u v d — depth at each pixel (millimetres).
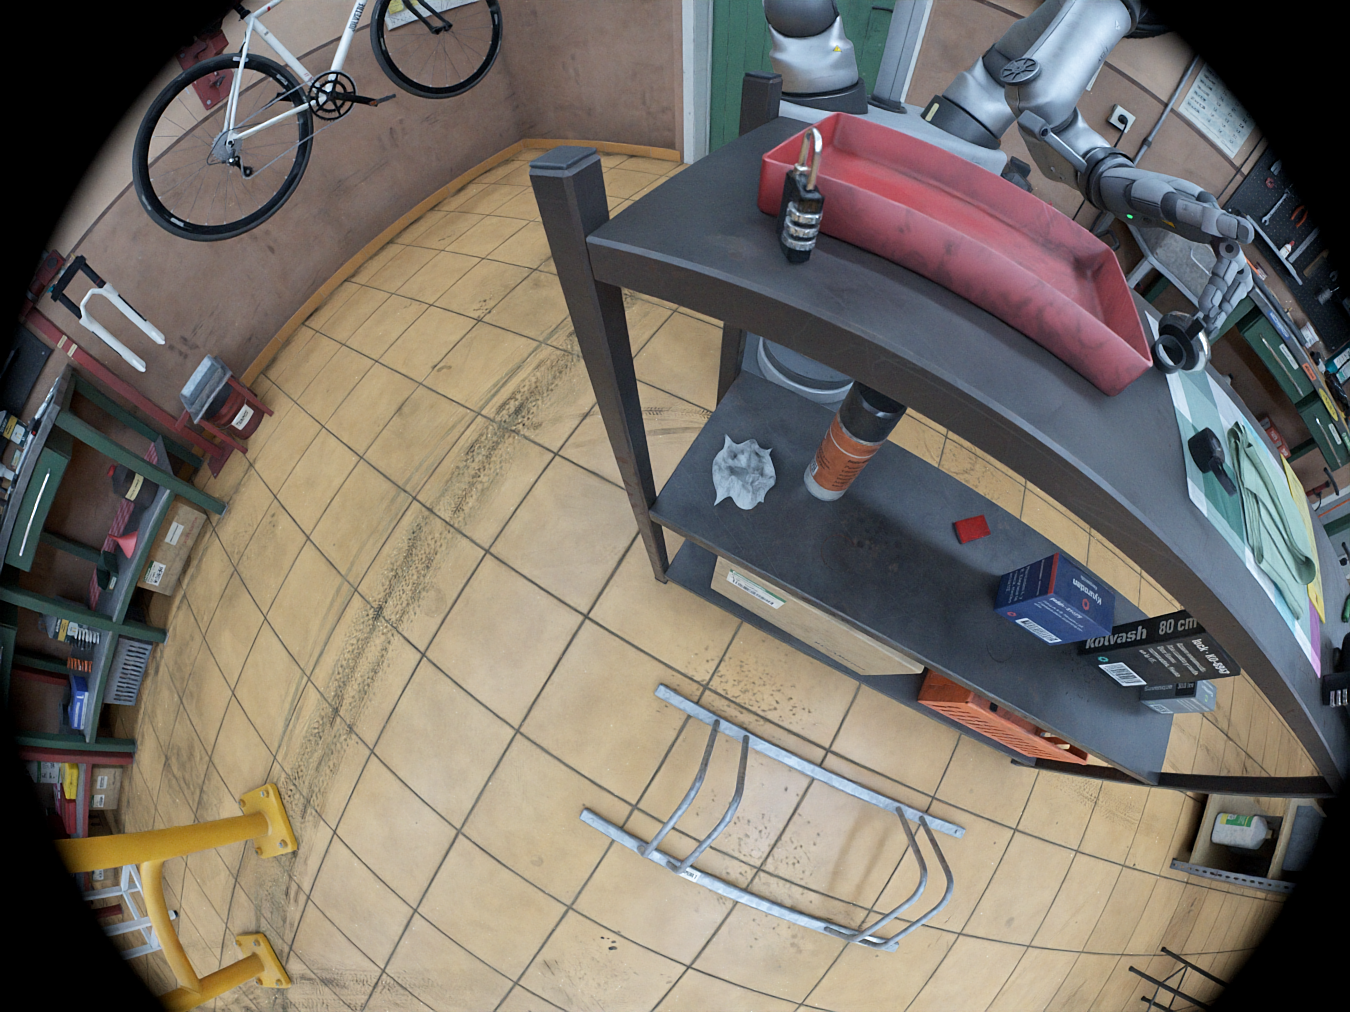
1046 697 463
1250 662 115
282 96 463
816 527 555
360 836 774
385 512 1092
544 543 1056
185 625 946
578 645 970
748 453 566
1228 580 118
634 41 1160
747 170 215
